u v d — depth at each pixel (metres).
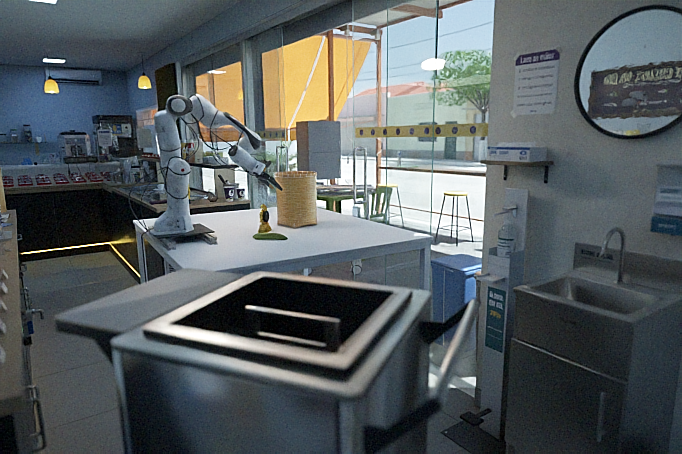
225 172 4.340
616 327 1.480
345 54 8.194
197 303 1.219
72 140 8.014
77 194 5.897
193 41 5.579
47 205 5.733
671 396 1.701
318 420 0.851
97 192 6.021
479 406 2.528
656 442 1.687
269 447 0.909
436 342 3.313
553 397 1.677
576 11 1.867
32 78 8.054
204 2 4.419
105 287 4.668
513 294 2.130
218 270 1.943
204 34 5.255
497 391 2.222
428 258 2.565
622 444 1.517
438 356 3.123
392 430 0.831
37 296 4.422
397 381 1.039
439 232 7.134
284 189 2.791
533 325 1.728
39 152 8.274
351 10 3.414
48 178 6.091
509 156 2.039
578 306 1.557
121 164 7.152
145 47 6.546
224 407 0.936
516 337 1.803
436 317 3.274
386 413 0.973
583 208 1.938
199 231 2.520
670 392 1.689
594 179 1.887
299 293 1.419
